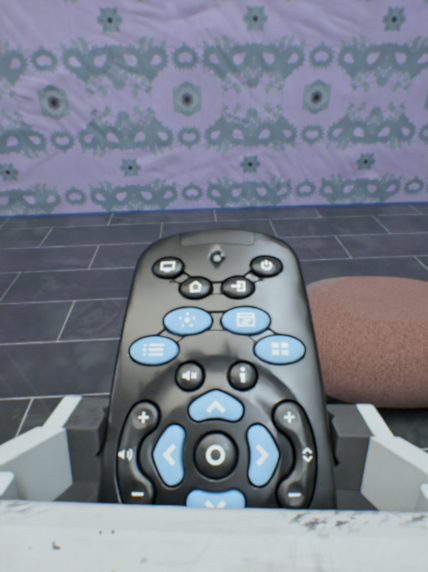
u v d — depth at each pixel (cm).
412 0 58.1
